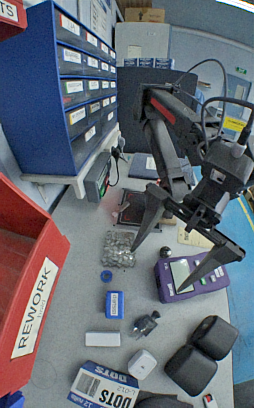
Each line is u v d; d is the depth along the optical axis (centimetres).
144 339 21.0
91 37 19.8
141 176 57.8
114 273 31.8
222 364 14.7
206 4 86.5
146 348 19.5
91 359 17.3
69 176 30.1
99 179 34.2
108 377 12.7
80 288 28.5
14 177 29.2
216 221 15.3
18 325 5.7
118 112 61.9
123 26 58.8
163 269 28.4
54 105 19.2
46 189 44.0
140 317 24.5
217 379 12.6
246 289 94.1
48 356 16.2
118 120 64.9
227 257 12.8
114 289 29.0
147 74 47.5
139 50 72.6
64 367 15.2
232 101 8.4
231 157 10.4
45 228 9.9
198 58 225.2
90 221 42.8
